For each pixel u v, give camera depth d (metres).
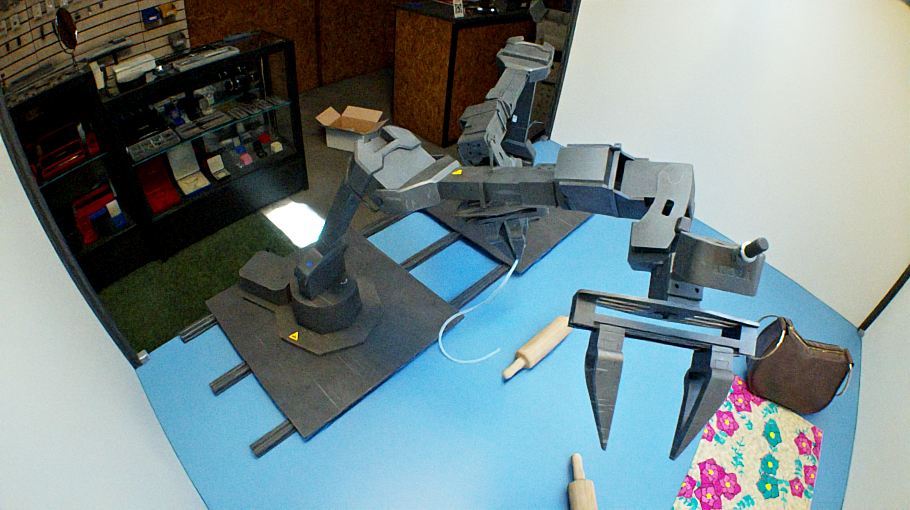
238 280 1.985
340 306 0.740
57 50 1.836
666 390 0.776
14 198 0.335
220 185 2.106
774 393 0.728
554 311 0.906
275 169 2.310
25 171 0.382
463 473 0.639
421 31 2.672
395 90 3.138
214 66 1.697
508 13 2.784
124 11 2.081
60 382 0.268
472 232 1.030
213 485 0.566
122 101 1.434
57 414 0.226
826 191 0.888
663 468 0.655
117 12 2.045
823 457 0.650
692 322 0.323
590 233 1.117
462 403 0.732
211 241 2.166
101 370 0.435
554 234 1.055
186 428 0.626
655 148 1.228
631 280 0.999
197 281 1.960
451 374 0.774
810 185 0.918
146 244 1.925
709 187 1.156
